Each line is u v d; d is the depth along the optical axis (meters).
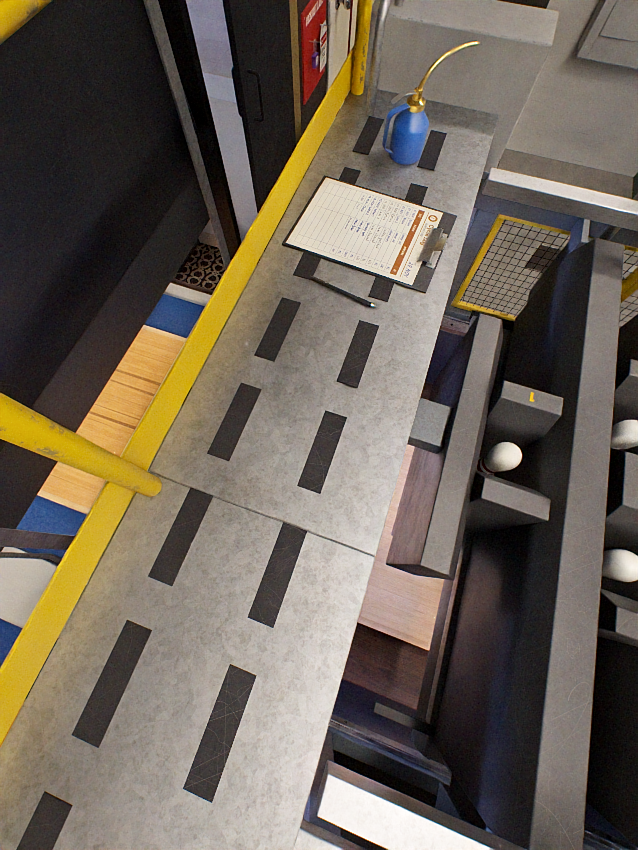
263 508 0.580
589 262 0.951
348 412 0.639
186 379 0.630
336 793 0.478
